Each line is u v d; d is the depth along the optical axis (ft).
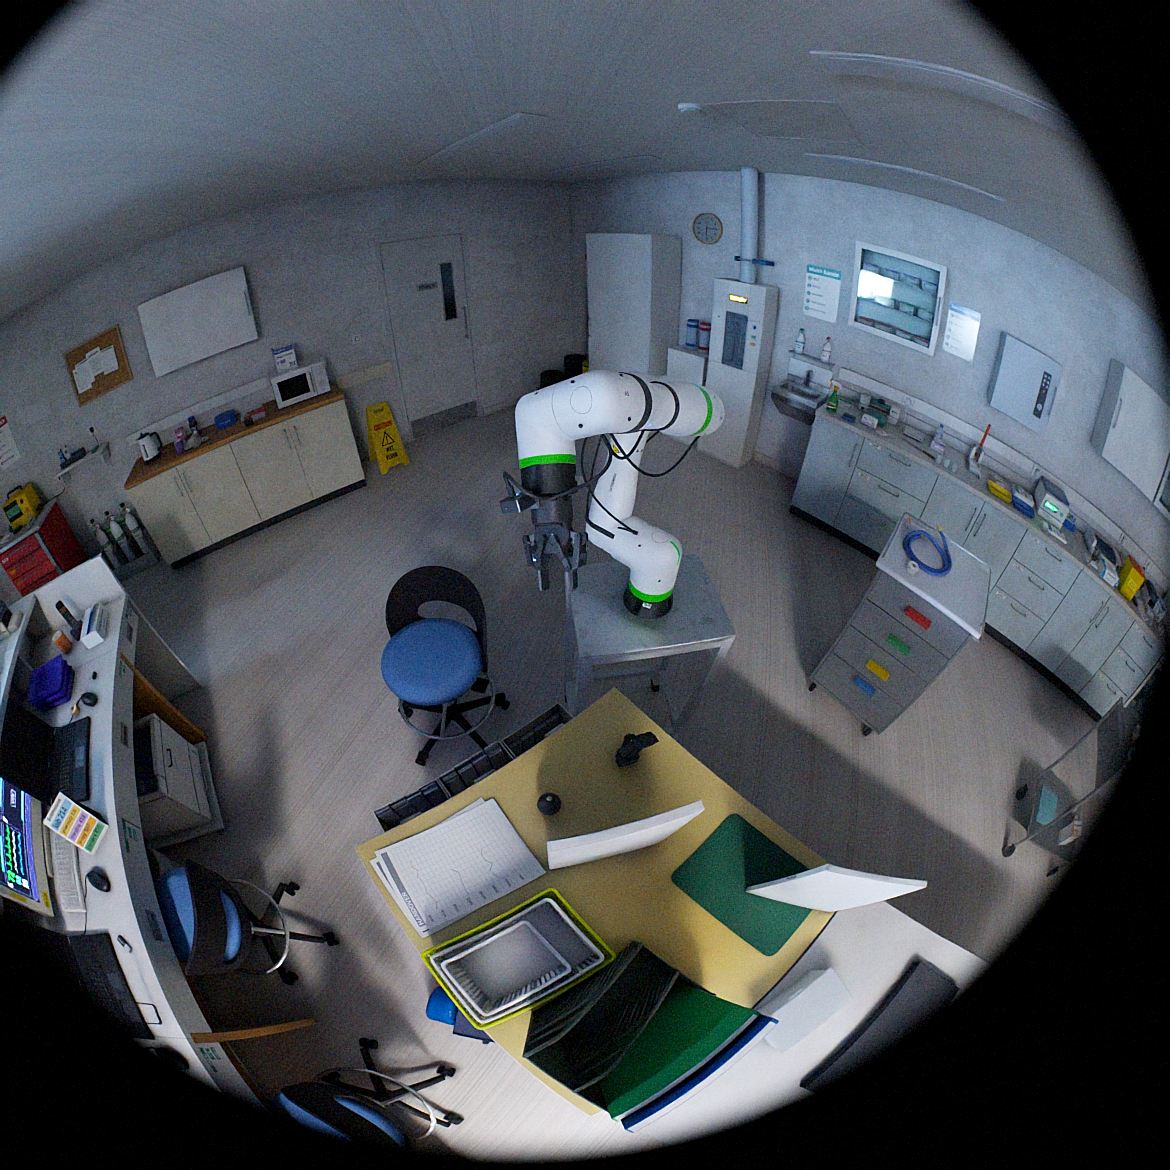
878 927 0.860
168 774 3.397
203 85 1.697
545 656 6.812
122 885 1.221
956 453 5.887
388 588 8.361
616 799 2.371
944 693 4.322
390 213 10.035
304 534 10.041
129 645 4.103
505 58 2.870
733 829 1.990
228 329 8.142
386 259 10.730
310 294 9.869
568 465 2.362
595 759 2.663
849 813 3.443
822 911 1.210
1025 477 4.363
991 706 3.528
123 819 1.927
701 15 1.602
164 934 1.142
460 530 9.856
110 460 7.820
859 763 4.043
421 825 2.263
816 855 1.607
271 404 10.167
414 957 2.698
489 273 12.841
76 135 1.079
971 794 2.494
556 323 15.394
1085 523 2.693
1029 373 3.403
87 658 3.407
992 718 3.326
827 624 6.447
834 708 4.997
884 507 6.895
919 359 6.266
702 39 2.031
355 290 10.600
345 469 10.987
